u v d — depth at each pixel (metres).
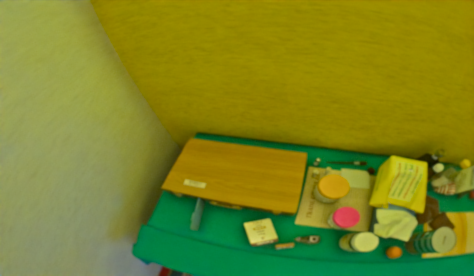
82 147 0.522
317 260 0.501
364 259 0.477
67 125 0.456
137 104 0.732
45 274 0.320
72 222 0.480
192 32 0.450
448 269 0.365
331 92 0.547
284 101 0.630
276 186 0.630
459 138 0.539
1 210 0.260
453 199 0.554
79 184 0.519
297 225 0.593
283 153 0.716
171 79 0.637
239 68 0.543
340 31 0.366
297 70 0.505
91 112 0.531
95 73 0.501
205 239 0.580
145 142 0.833
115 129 0.649
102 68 0.519
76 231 0.490
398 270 0.423
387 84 0.461
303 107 0.635
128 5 0.377
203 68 0.567
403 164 0.539
